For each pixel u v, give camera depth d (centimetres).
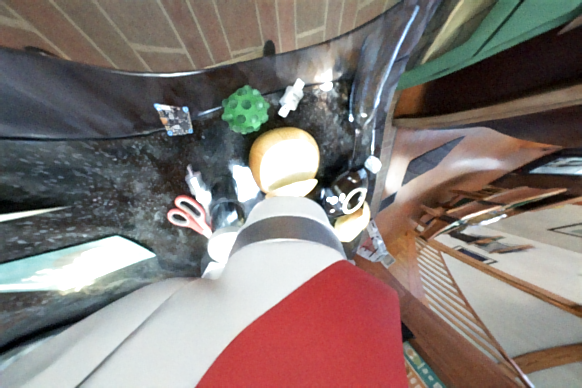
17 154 16.5
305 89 21.7
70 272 24.4
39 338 29.7
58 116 15.4
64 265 23.4
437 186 353.8
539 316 419.8
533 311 424.6
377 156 38.3
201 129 19.7
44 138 16.1
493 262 492.6
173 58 68.1
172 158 20.1
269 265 5.2
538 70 110.2
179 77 15.6
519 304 431.2
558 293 449.5
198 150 21.3
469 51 74.9
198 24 66.4
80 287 27.5
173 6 63.6
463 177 377.8
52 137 16.1
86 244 22.6
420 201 373.8
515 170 467.6
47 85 14.6
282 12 73.6
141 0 62.0
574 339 402.1
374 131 32.5
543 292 439.5
